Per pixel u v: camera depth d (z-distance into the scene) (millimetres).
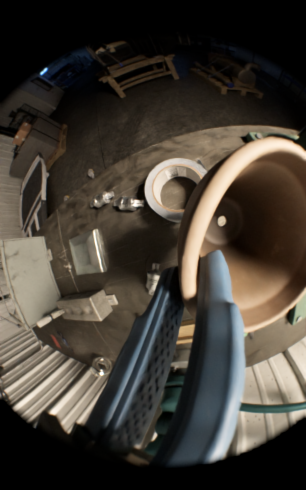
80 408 137
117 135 1094
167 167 185
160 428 62
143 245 257
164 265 252
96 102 1085
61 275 334
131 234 260
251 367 243
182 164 180
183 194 229
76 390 237
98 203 245
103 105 1069
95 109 1108
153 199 197
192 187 223
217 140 195
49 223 327
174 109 904
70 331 378
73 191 1306
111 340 319
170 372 227
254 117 686
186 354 245
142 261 262
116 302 283
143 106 966
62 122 1313
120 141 1097
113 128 1092
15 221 1153
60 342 442
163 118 955
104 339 327
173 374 212
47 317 217
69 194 1327
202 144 204
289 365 142
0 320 507
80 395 214
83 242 268
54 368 351
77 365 428
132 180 247
